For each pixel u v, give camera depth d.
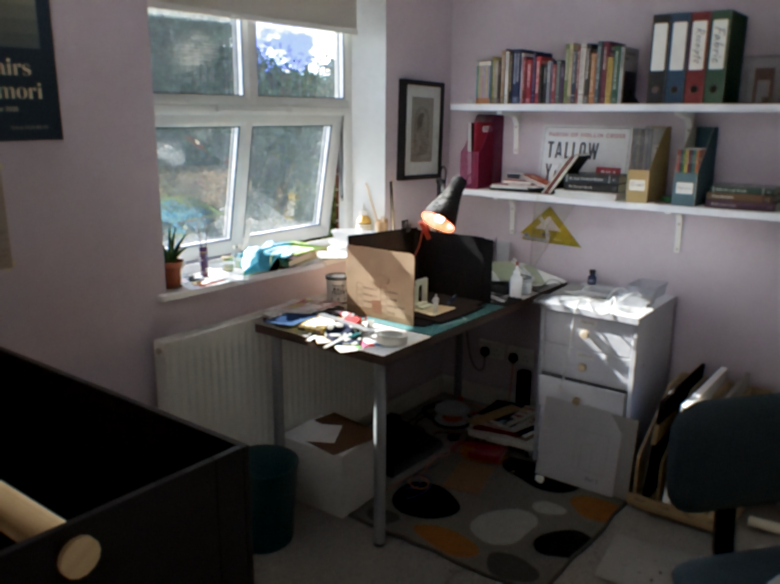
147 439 0.583
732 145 2.971
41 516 0.438
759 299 3.016
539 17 3.361
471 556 2.545
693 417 1.753
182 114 2.722
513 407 3.544
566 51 3.117
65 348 2.271
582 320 2.986
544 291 3.278
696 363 3.219
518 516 2.809
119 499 0.441
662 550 2.604
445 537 2.664
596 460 2.982
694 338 3.204
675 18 2.785
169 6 2.532
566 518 2.797
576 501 2.919
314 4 3.081
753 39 2.857
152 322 2.509
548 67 3.171
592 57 3.050
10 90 2.021
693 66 2.778
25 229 2.117
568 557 2.543
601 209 3.351
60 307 2.237
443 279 3.136
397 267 2.691
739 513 2.772
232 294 2.773
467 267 3.051
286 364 2.944
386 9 3.227
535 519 2.788
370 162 3.432
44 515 0.439
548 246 3.544
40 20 2.057
